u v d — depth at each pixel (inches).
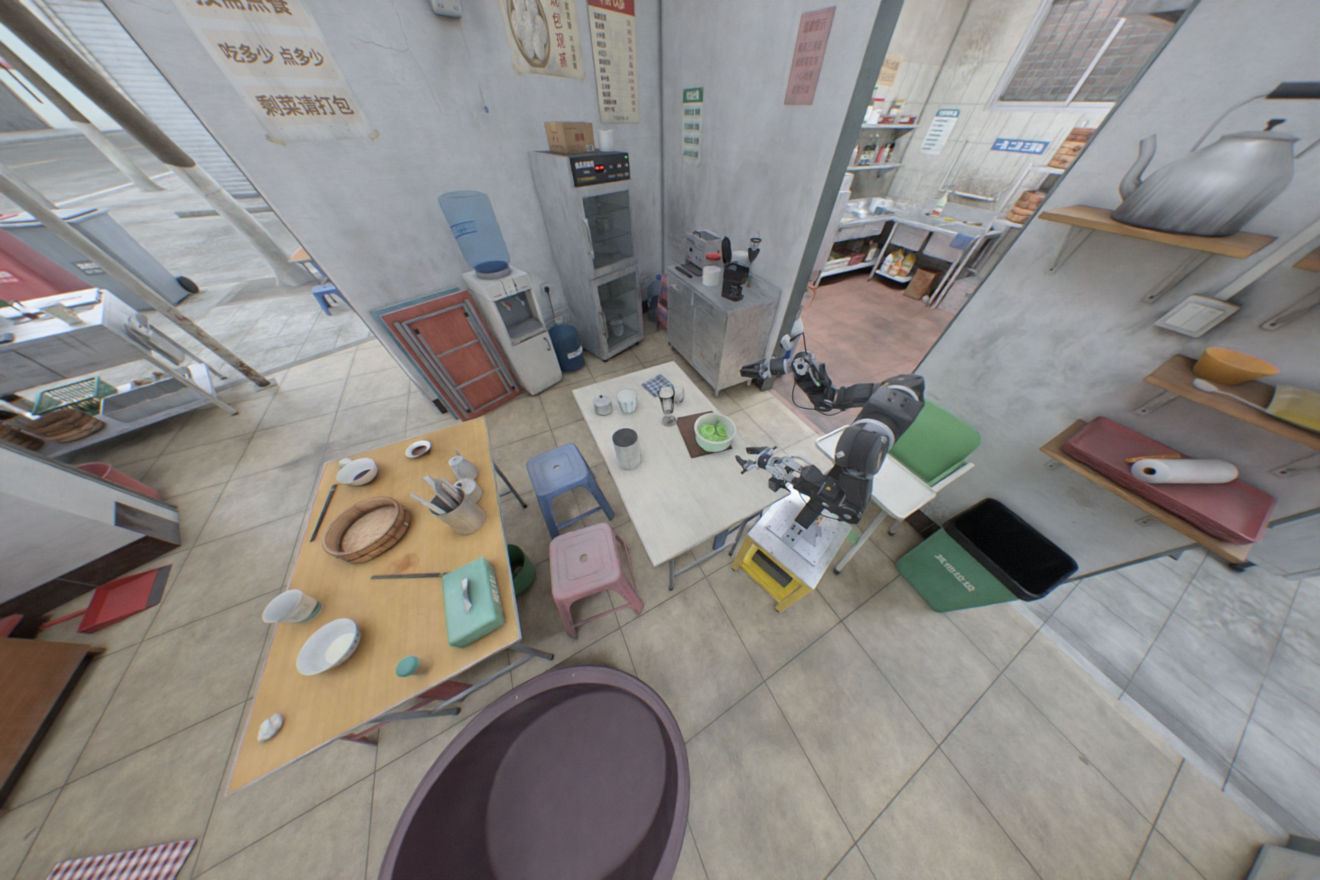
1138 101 31.82
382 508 41.72
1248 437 32.80
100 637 54.56
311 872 38.53
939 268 161.75
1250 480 33.53
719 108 79.74
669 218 119.34
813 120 60.45
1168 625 59.29
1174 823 42.62
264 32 46.28
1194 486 34.10
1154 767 46.27
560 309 108.33
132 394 84.34
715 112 81.35
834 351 123.93
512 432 90.21
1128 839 41.60
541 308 102.62
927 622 58.80
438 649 31.69
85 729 46.71
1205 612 60.99
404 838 30.42
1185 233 27.93
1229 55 27.54
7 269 113.13
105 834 40.17
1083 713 50.29
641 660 53.89
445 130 65.65
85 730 46.63
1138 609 61.11
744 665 53.70
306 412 94.13
